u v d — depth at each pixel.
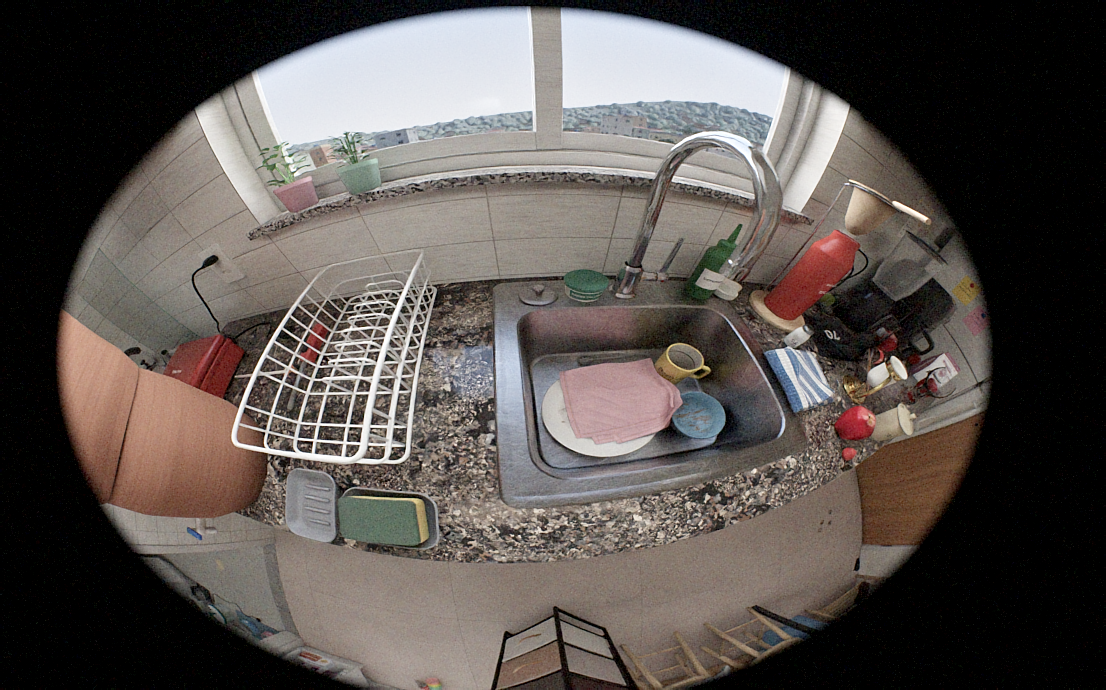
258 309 0.475
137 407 0.091
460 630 0.494
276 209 0.289
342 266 0.410
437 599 0.619
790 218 0.277
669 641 0.353
